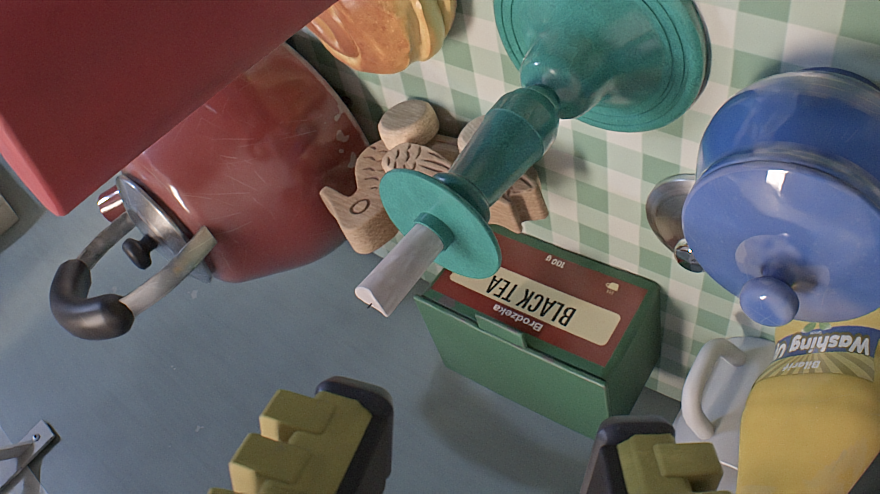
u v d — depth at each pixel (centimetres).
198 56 14.5
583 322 36.5
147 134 14.1
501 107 24.7
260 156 38.7
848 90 20.7
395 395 48.6
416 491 42.2
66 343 53.8
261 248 40.1
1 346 53.3
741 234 20.9
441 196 20.7
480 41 34.7
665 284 37.7
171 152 38.2
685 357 41.1
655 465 9.5
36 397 48.9
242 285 58.5
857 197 18.3
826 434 22.5
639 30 26.8
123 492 42.1
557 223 40.2
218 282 58.9
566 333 36.2
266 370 51.1
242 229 38.9
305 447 9.2
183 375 51.0
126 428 46.8
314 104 41.0
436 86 39.1
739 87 27.1
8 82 11.2
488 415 46.5
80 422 47.1
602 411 34.9
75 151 12.3
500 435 45.1
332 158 41.2
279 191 39.3
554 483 41.7
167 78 13.9
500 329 35.8
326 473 8.8
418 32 32.0
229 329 54.6
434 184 20.5
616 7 26.7
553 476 42.2
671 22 26.2
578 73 26.0
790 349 27.8
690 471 9.3
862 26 22.5
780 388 25.8
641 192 34.3
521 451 44.0
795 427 23.6
